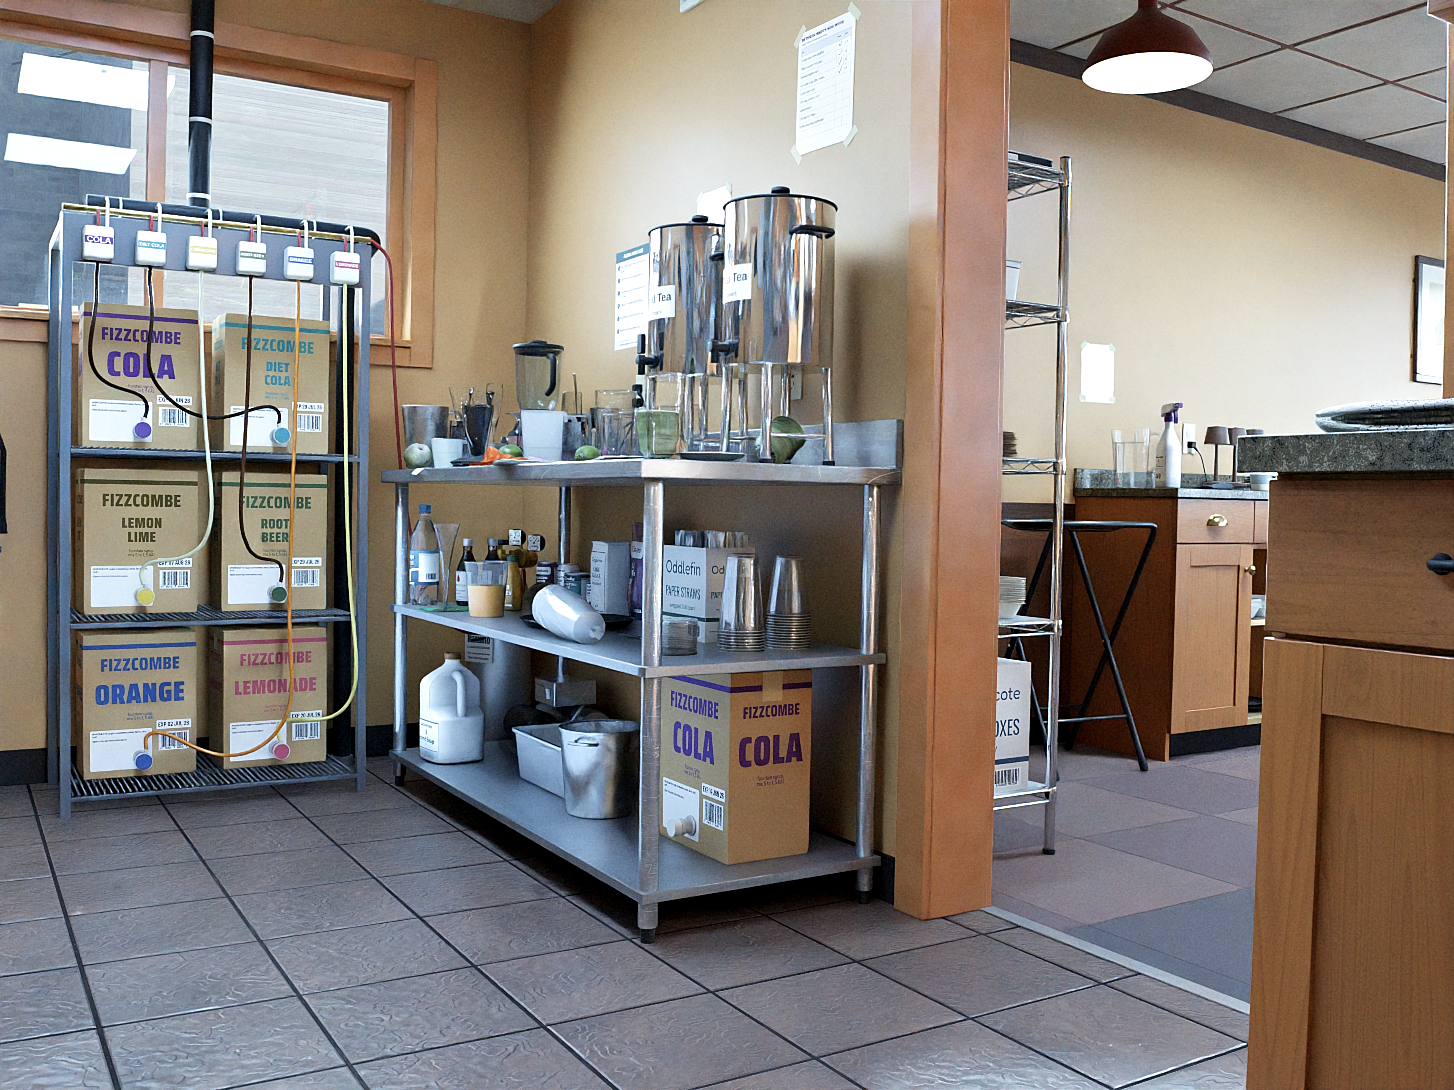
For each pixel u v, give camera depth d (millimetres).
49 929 2403
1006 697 3037
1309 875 1298
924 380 2577
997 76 2607
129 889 2667
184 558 3369
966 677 2614
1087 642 4550
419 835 3174
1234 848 3163
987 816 2658
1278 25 4166
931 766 2581
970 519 2606
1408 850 1216
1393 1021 1226
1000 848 3142
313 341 3685
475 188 4239
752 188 3149
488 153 4258
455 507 4242
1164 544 4263
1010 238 4403
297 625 3786
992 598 2644
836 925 2546
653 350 2913
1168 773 4072
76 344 3626
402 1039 1959
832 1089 1820
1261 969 1345
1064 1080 1858
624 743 2960
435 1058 1896
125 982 2153
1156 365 4805
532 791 3230
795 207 2575
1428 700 1193
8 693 3574
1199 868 2982
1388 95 4822
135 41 3754
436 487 4206
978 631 2627
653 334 2913
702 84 3354
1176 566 4226
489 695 4050
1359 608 1253
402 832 3192
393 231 4178
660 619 2404
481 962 2301
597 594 3460
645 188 3622
